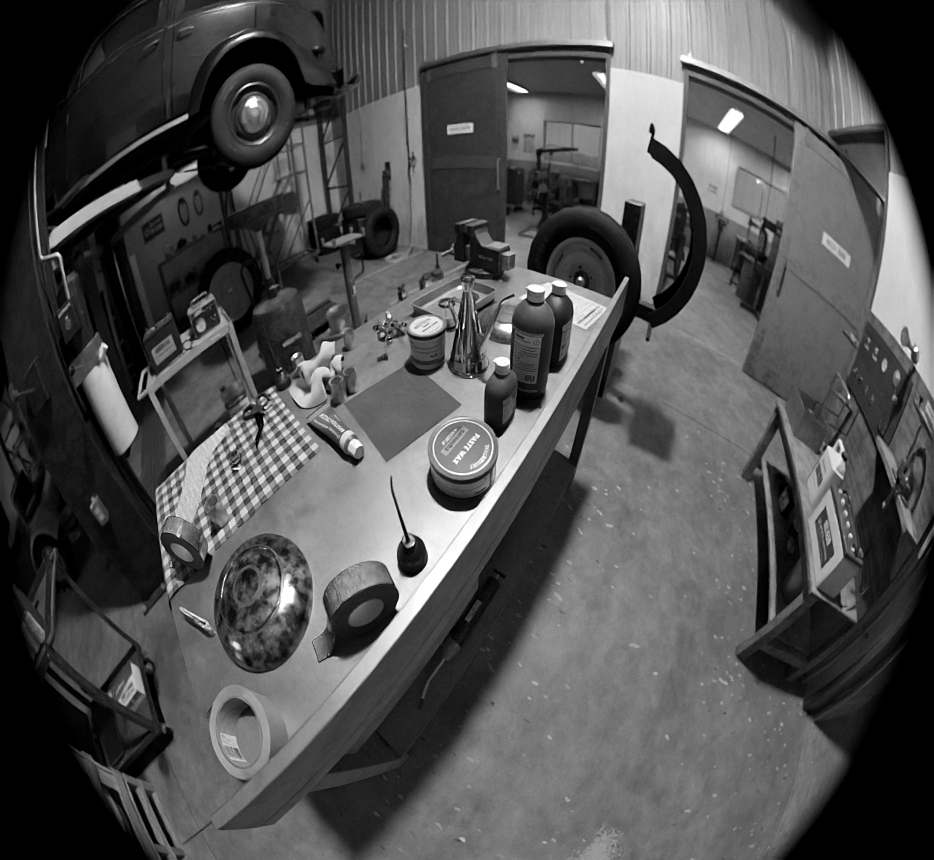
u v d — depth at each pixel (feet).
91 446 1.820
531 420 2.009
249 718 0.754
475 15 7.542
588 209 4.375
